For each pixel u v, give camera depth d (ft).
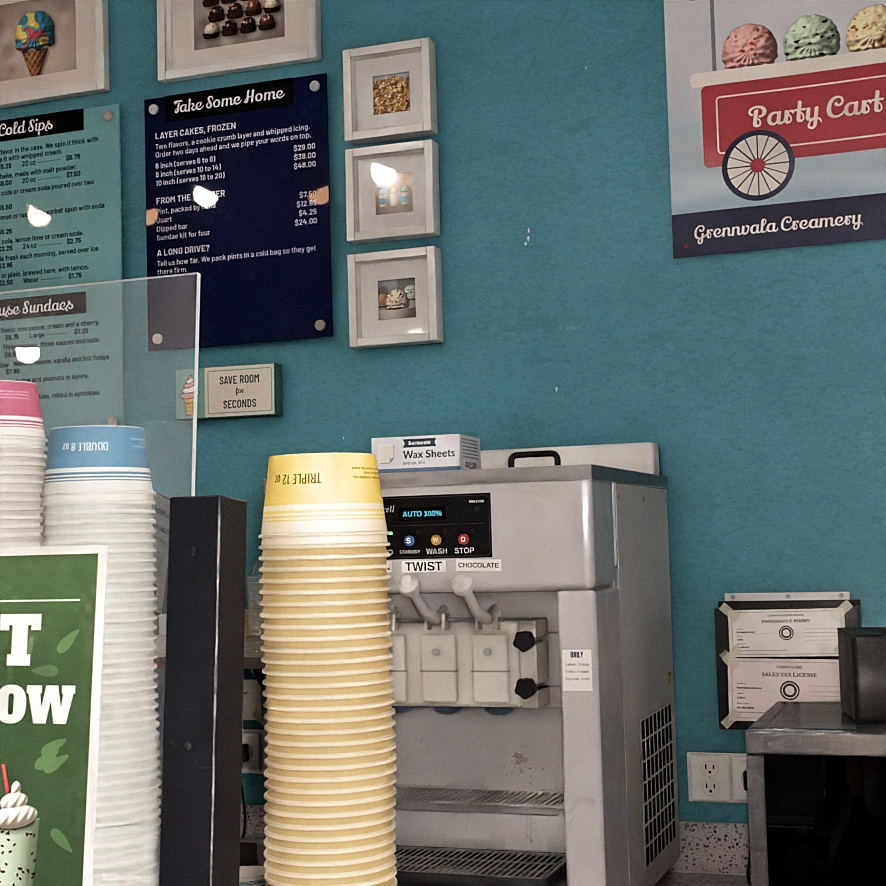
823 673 9.410
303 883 3.569
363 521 3.660
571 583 7.937
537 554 8.008
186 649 3.359
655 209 10.122
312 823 3.576
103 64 11.606
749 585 9.777
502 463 10.081
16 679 3.558
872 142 9.616
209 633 3.344
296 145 10.996
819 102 9.761
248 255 11.088
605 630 8.072
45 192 11.740
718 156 9.964
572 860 7.857
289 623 3.623
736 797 9.695
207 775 3.297
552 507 7.992
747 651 9.579
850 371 9.623
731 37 9.976
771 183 9.828
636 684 8.733
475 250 10.557
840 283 9.673
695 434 9.950
